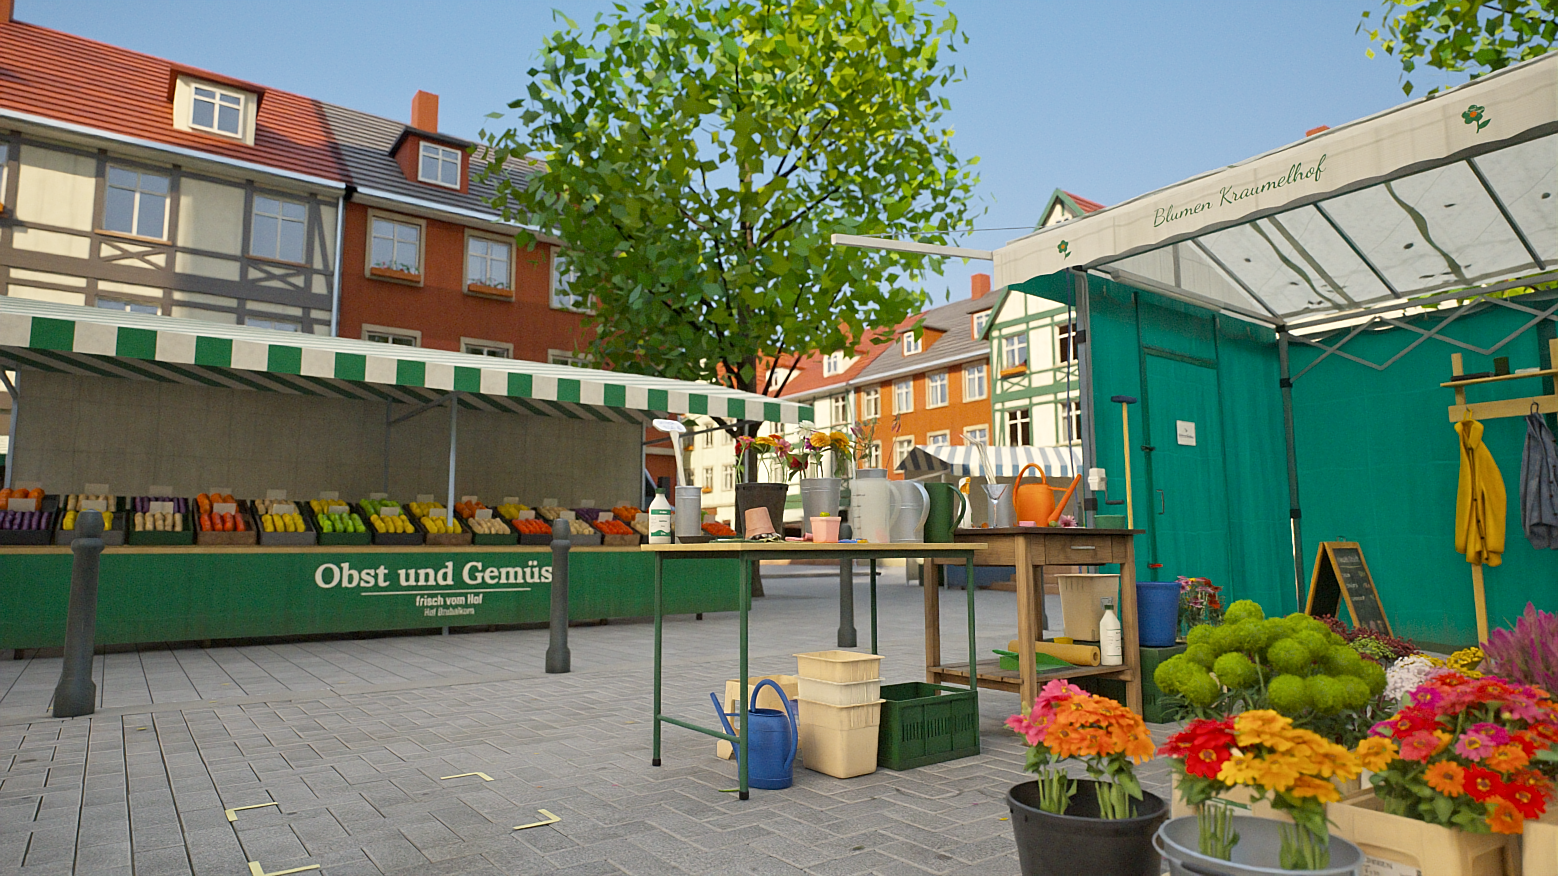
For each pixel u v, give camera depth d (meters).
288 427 9.455
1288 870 1.247
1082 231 4.120
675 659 5.995
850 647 6.675
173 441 8.841
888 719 2.975
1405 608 5.900
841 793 2.661
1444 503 5.779
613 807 2.531
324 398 9.689
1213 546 5.784
